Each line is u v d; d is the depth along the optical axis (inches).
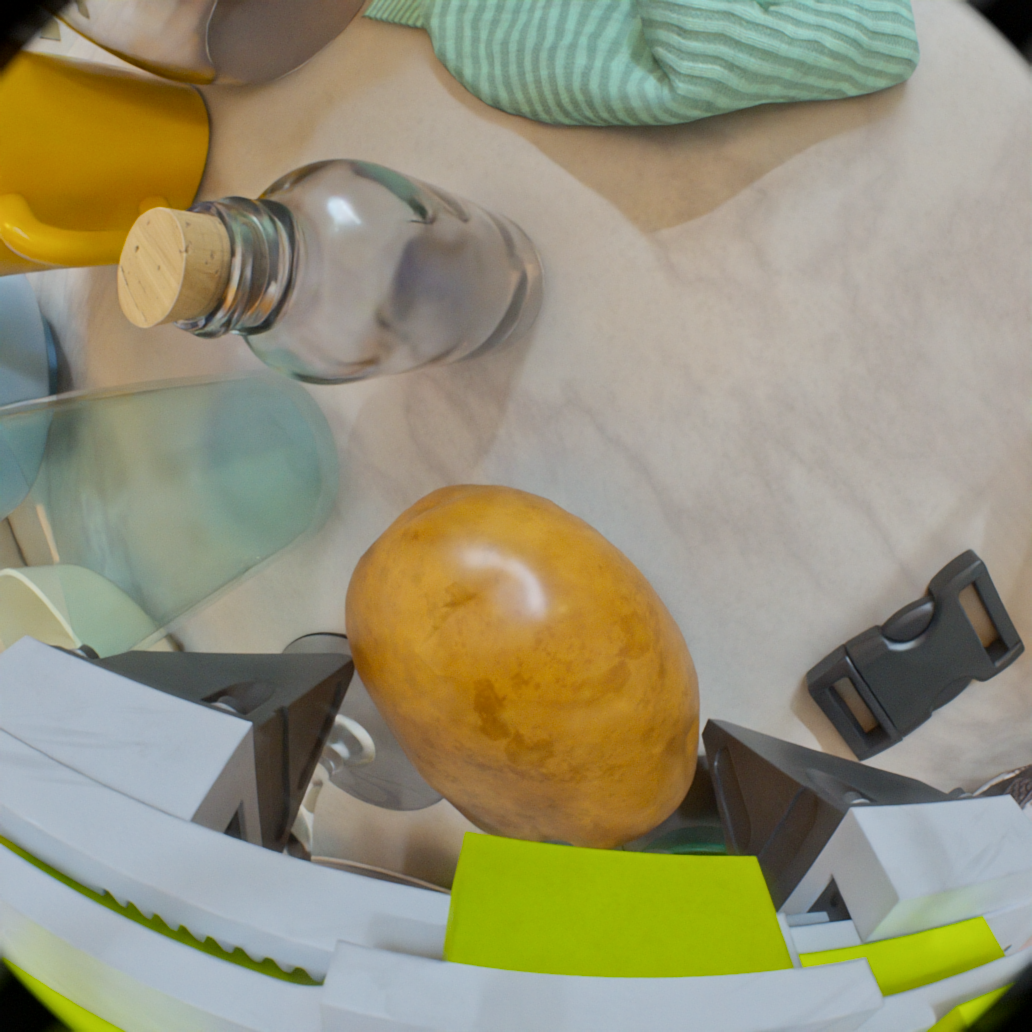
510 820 4.74
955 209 4.04
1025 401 4.29
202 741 2.51
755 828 3.89
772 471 5.46
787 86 3.71
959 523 4.89
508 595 4.07
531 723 4.04
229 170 6.43
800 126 4.35
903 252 4.39
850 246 4.57
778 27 3.22
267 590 8.13
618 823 4.56
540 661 3.98
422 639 4.14
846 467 5.19
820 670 5.57
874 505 5.19
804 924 2.63
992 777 5.33
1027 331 4.09
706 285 5.17
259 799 2.96
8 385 6.79
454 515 4.31
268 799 3.13
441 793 4.86
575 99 4.46
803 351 5.04
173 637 9.42
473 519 4.27
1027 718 5.01
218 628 8.82
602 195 5.21
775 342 5.11
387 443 6.76
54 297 8.39
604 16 4.09
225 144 6.33
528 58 4.50
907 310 4.55
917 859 2.39
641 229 5.20
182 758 2.35
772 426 5.34
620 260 5.36
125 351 7.94
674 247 5.16
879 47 3.28
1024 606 4.78
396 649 4.23
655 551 6.09
